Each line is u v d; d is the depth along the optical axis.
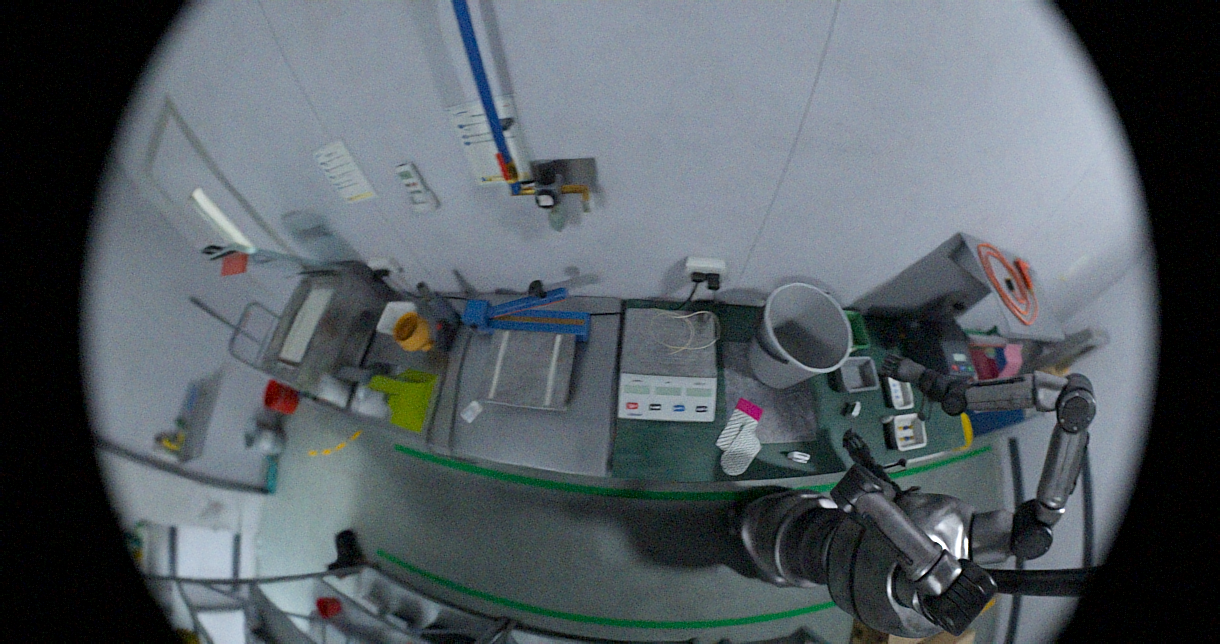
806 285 0.774
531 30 0.353
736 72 0.397
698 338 0.868
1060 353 0.489
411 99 0.444
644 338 0.876
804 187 0.586
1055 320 0.355
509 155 0.537
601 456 0.808
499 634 0.941
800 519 0.887
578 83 0.448
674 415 0.821
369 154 0.549
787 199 0.627
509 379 0.859
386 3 0.249
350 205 0.693
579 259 0.912
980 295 0.738
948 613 0.148
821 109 0.416
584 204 0.639
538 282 0.787
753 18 0.303
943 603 0.168
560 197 0.618
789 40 0.320
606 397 0.894
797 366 0.664
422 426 0.852
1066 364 0.500
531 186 0.669
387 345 1.011
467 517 1.357
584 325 0.944
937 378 0.456
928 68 0.251
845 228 0.663
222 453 0.935
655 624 1.059
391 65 0.365
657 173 0.621
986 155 0.320
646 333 0.884
